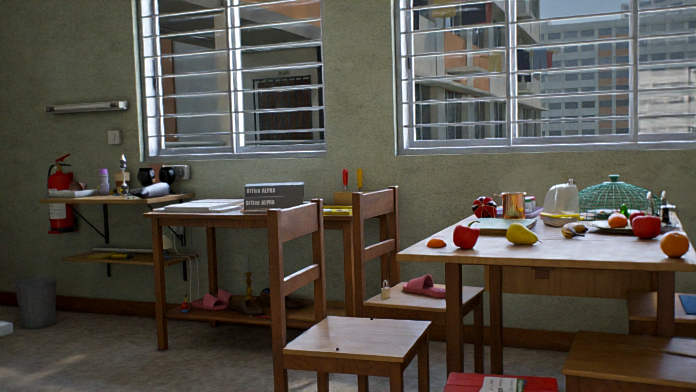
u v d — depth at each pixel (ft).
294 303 12.218
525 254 6.372
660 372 5.969
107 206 14.832
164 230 14.314
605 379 6.005
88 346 12.575
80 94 14.868
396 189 9.999
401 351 6.797
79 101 14.894
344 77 12.525
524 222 8.109
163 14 14.109
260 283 13.541
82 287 15.281
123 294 14.859
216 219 11.563
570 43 11.180
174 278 14.315
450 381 5.909
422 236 12.205
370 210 9.261
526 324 11.634
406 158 12.202
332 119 12.681
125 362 11.558
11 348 12.601
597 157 10.996
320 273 8.129
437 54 12.022
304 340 7.284
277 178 13.212
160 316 12.122
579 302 11.279
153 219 12.011
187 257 13.680
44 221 15.550
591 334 7.175
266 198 11.495
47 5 15.018
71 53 14.872
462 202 11.883
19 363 11.686
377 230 12.519
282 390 7.068
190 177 13.965
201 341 12.670
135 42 14.271
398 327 7.678
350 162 12.613
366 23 12.283
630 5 10.979
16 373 11.159
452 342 7.884
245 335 12.980
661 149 10.727
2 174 15.924
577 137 11.441
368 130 12.431
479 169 11.726
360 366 6.785
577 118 11.231
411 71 12.521
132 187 14.538
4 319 14.827
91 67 14.696
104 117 14.671
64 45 14.927
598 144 11.129
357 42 12.376
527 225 7.831
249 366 11.145
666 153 10.612
